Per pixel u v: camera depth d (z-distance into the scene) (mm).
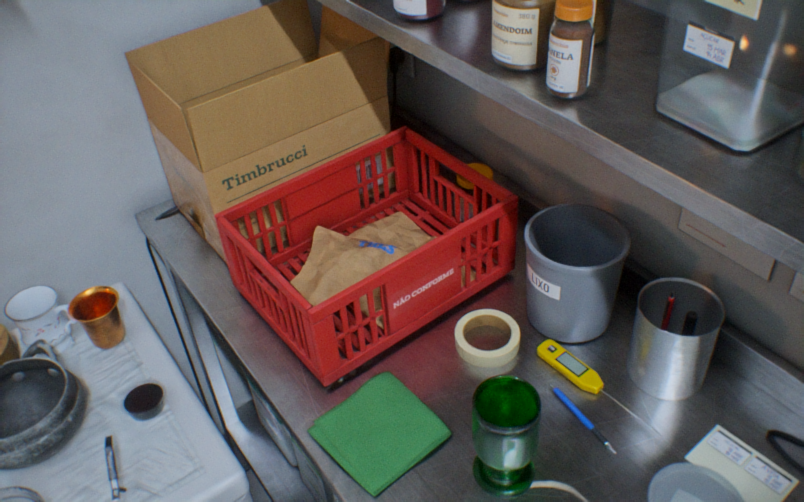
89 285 1563
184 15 1395
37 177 1382
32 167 1368
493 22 865
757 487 966
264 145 1278
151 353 1285
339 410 1092
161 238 1449
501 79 866
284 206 1294
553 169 1304
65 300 1547
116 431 1162
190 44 1388
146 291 1657
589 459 1015
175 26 1395
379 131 1425
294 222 1327
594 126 776
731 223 670
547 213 1172
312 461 1058
